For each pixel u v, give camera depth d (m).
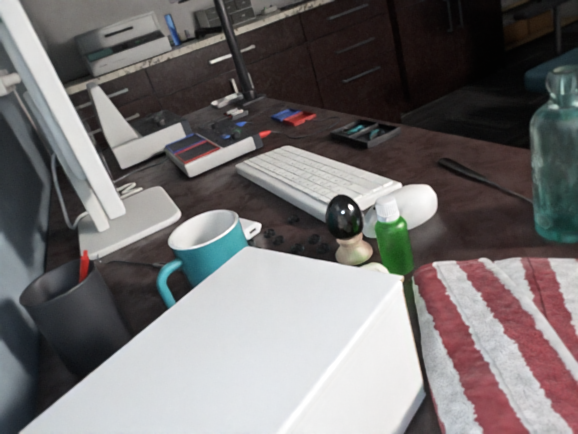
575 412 0.274
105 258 0.755
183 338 0.318
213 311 0.336
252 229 0.665
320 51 2.656
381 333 0.293
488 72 3.504
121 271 0.696
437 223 0.560
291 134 1.060
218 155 0.992
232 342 0.299
